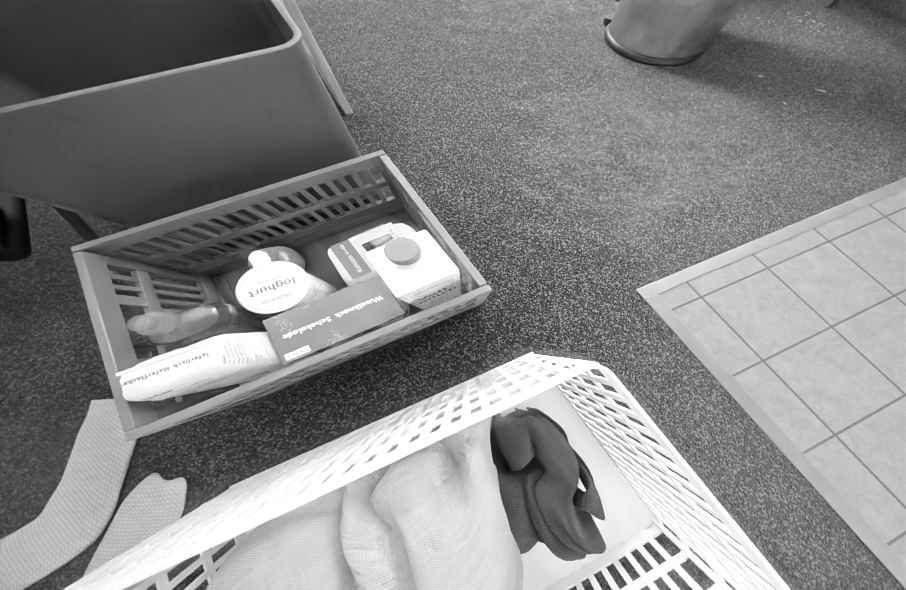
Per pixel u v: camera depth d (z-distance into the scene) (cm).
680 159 58.2
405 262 24.1
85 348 43.5
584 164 57.3
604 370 22.6
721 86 65.8
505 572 24.9
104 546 34.8
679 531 30.9
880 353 45.3
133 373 24.8
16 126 22.9
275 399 41.5
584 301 47.4
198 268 42.5
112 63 37.2
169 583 27.6
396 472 28.6
